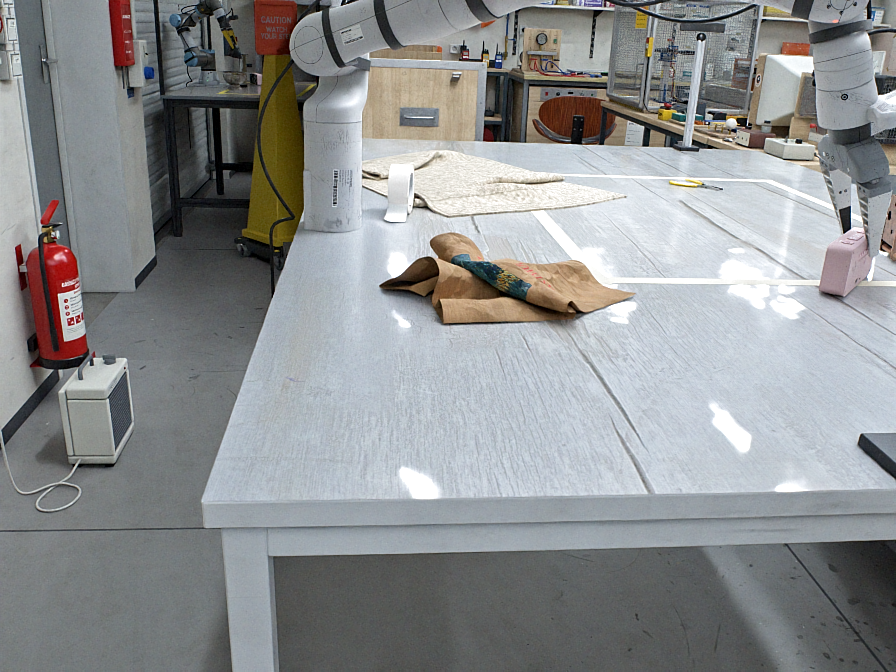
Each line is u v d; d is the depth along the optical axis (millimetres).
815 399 770
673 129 3879
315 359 811
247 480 595
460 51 6601
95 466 2279
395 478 606
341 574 1883
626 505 601
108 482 2205
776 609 1824
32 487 2163
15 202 2442
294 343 849
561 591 1858
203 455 2364
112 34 3349
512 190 1557
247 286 3854
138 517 2058
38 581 1807
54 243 2459
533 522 600
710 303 1033
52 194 3379
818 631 1759
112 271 3662
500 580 1886
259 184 4155
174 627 1693
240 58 4738
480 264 1004
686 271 1168
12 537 1953
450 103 3092
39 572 1836
